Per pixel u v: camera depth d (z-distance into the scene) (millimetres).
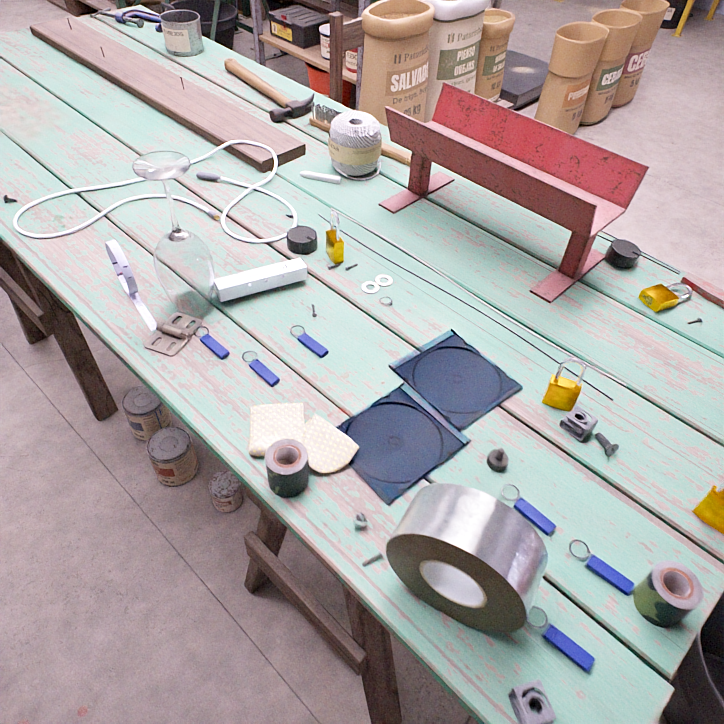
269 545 1117
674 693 1185
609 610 619
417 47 2270
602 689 568
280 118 1320
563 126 2897
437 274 987
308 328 884
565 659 584
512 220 1107
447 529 521
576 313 936
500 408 808
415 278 977
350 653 956
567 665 581
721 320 940
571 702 559
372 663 1002
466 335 890
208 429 751
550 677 573
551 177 990
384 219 1089
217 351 833
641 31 2986
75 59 1490
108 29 1651
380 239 1046
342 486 704
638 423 790
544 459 744
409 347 867
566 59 2679
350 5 3563
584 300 958
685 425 792
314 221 1074
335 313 910
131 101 1363
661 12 2967
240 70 1458
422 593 603
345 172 1174
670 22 4162
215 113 1292
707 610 625
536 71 3311
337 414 777
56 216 1046
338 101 2492
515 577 509
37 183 1114
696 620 617
